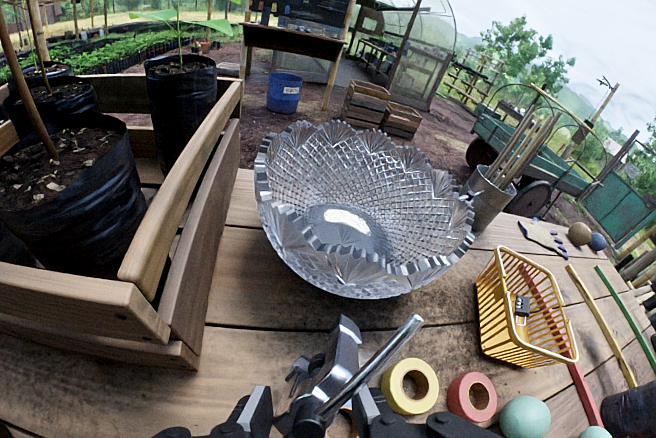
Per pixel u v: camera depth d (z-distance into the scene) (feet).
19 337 0.443
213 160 0.821
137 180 0.418
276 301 0.914
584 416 0.726
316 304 0.947
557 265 1.605
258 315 0.856
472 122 17.606
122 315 0.282
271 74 8.004
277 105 8.206
